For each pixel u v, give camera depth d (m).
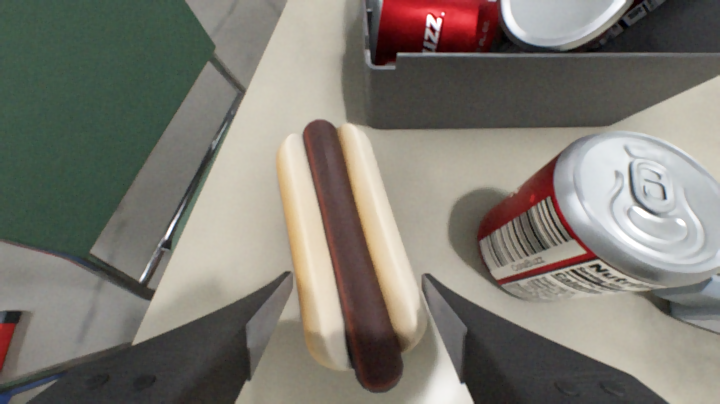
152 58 0.416
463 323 0.098
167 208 0.979
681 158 0.117
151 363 0.069
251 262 0.183
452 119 0.219
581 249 0.109
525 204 0.135
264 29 1.370
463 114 0.213
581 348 0.168
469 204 0.205
